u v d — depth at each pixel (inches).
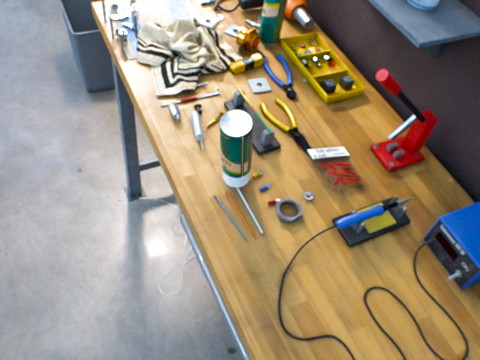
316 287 34.35
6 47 100.08
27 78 94.87
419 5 36.42
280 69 49.85
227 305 33.57
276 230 37.03
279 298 33.27
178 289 70.64
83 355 62.85
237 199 38.43
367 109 47.60
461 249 34.40
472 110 40.42
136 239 75.02
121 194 80.06
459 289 35.76
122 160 84.70
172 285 70.91
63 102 91.90
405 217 38.89
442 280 36.08
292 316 32.71
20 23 105.88
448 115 43.05
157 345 65.02
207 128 43.02
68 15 93.23
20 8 109.46
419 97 45.78
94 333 64.89
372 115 47.12
